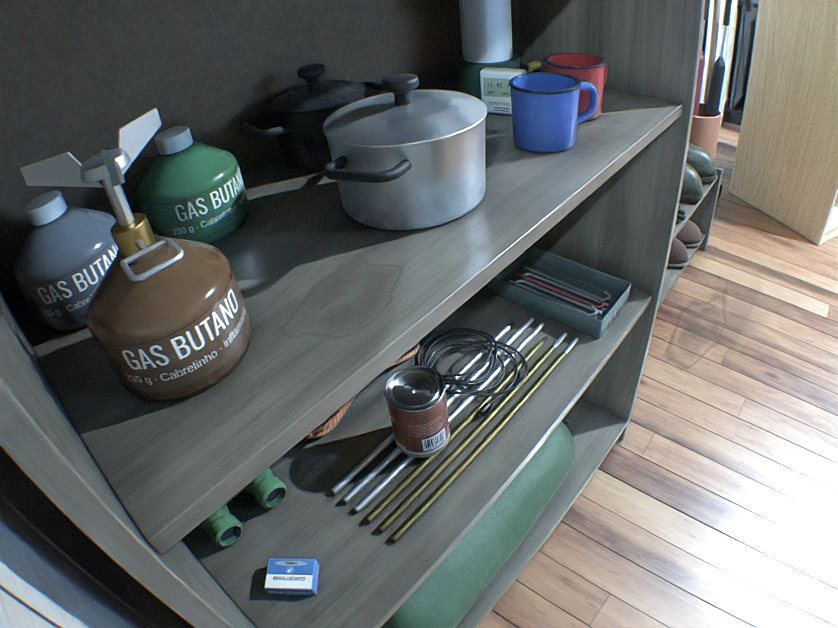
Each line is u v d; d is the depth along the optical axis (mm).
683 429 1206
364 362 355
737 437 1162
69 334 408
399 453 716
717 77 1572
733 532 975
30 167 269
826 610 791
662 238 866
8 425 167
